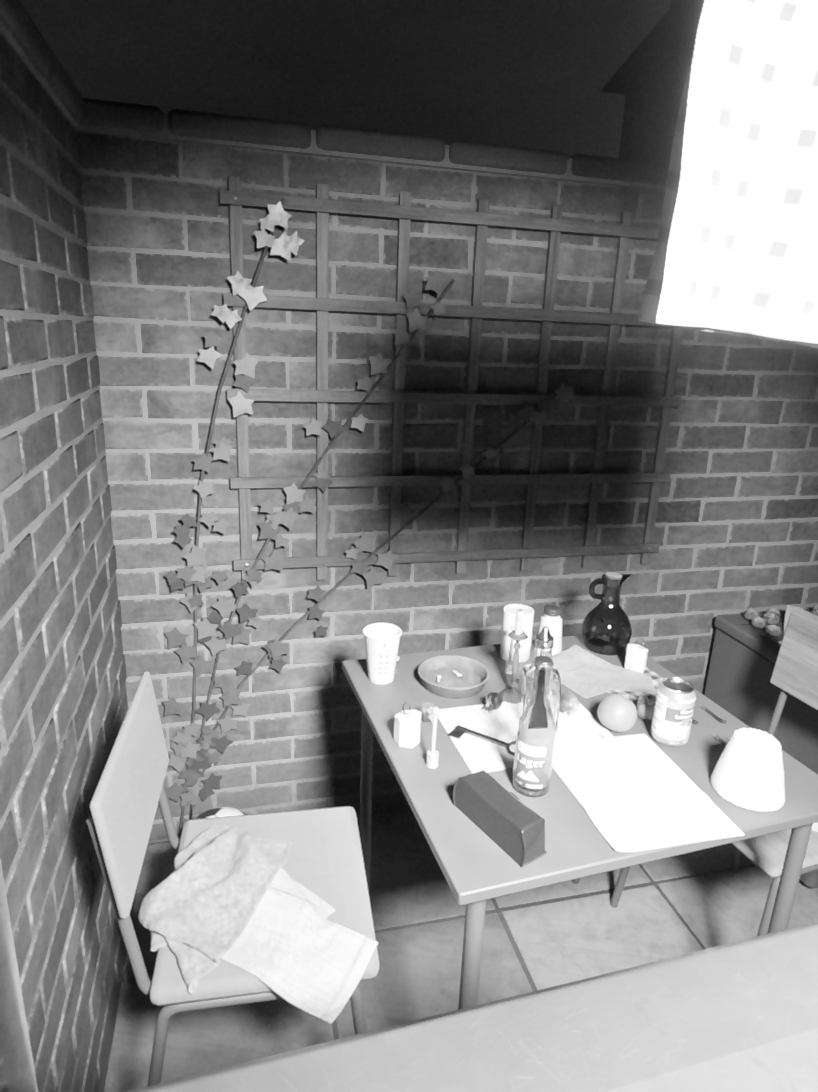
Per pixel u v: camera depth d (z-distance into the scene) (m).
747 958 0.480
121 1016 1.488
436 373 1.792
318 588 1.844
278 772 2.017
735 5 0.421
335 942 1.126
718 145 0.442
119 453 1.662
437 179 1.656
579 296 1.825
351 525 1.854
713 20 0.423
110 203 1.509
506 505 1.950
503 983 1.601
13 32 0.985
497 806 0.999
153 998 1.043
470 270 1.739
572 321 1.816
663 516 2.086
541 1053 0.406
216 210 1.562
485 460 1.895
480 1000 1.558
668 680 1.272
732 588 2.232
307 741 2.011
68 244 1.326
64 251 1.298
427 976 1.610
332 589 1.863
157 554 1.752
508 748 1.226
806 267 0.476
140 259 1.553
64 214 1.308
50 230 1.201
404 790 1.128
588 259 1.801
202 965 1.076
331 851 1.334
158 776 1.260
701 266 0.465
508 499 1.946
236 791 2.001
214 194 1.551
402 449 1.813
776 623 2.131
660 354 1.931
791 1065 0.399
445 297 1.742
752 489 2.136
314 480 1.771
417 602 1.967
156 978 1.063
